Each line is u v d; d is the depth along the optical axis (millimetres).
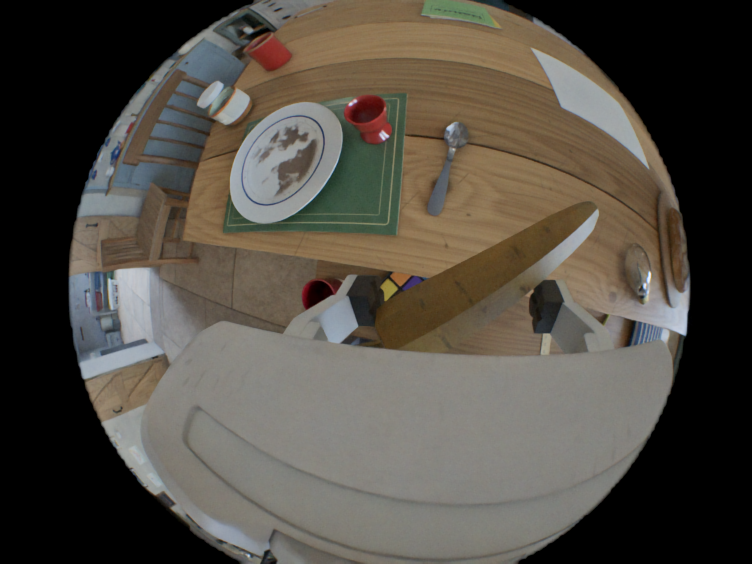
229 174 329
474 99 235
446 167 245
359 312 103
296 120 277
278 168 291
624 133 148
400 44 243
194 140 1178
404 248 275
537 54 176
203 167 348
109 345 1912
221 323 83
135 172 724
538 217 235
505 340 532
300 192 278
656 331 329
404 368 55
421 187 264
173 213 1415
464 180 252
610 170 188
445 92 243
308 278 1130
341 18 255
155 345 1631
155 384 1361
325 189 285
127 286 1907
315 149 277
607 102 141
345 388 53
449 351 566
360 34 254
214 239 344
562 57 149
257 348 68
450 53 228
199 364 64
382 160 267
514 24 156
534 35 151
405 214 271
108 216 700
